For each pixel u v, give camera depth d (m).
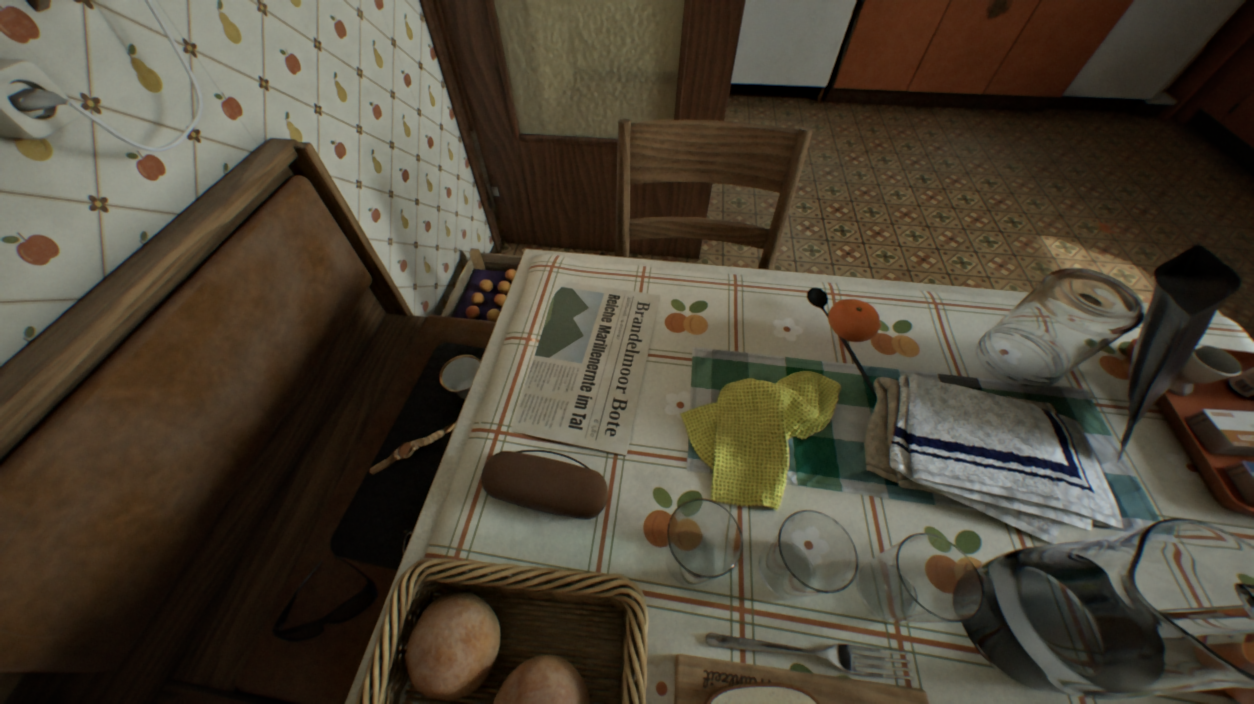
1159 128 2.402
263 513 0.860
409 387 0.997
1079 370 0.643
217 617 0.764
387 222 1.176
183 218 0.668
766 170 0.917
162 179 0.652
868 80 2.502
